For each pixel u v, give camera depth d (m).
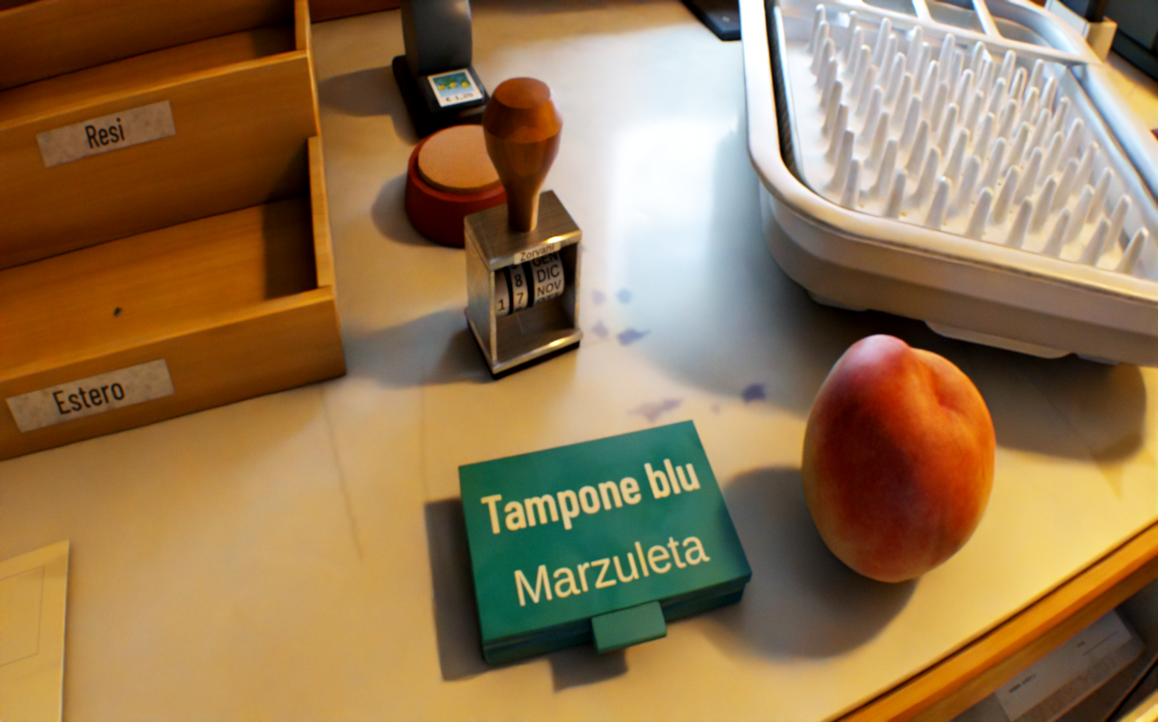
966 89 0.473
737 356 0.390
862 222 0.340
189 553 0.300
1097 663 0.683
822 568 0.307
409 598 0.294
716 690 0.272
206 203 0.438
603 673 0.276
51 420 0.323
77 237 0.416
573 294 0.376
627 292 0.420
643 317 0.407
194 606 0.284
